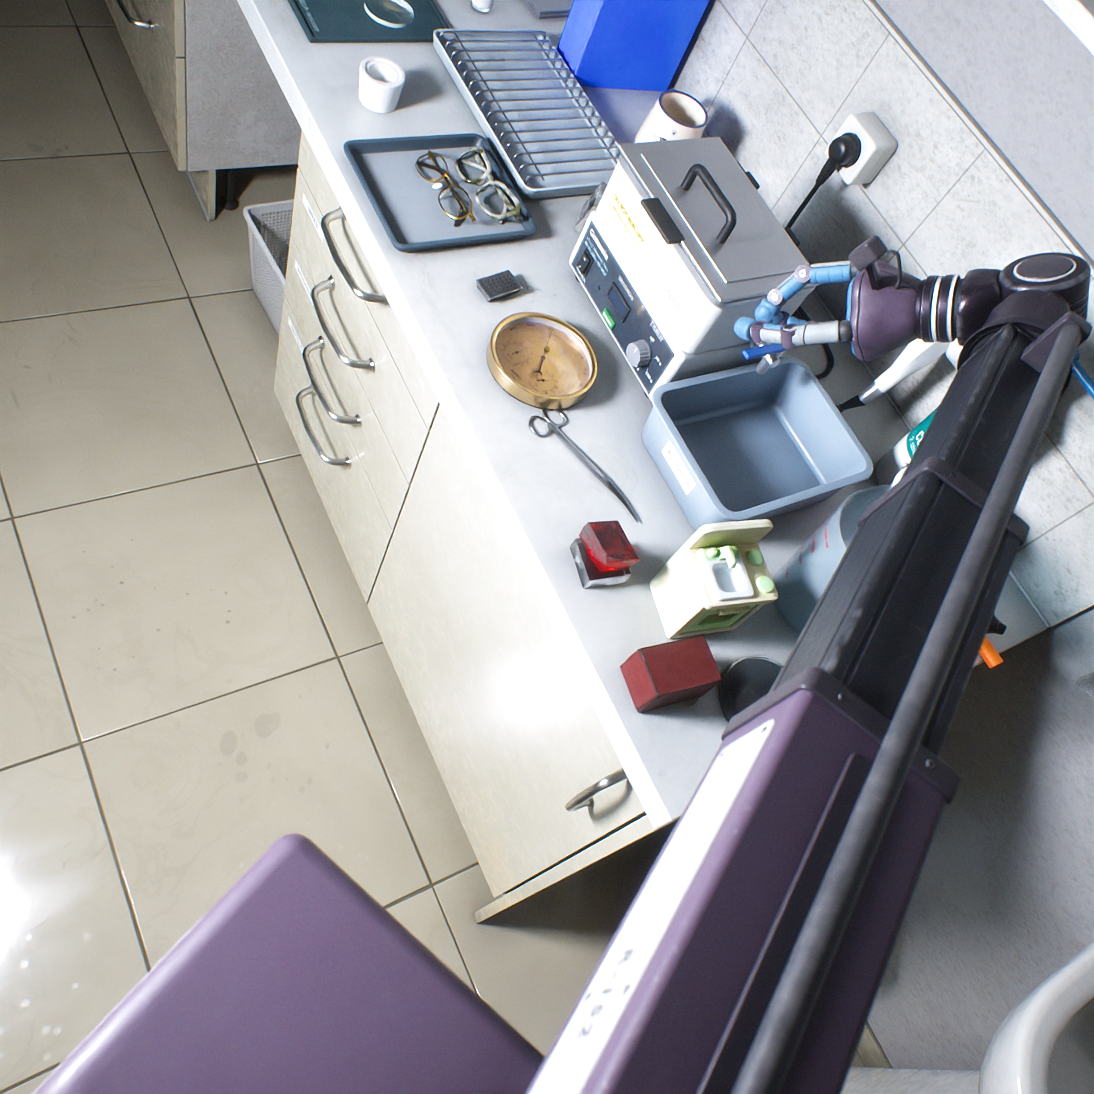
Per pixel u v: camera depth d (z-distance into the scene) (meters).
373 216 1.121
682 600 0.929
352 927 0.490
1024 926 1.321
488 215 1.164
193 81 1.849
